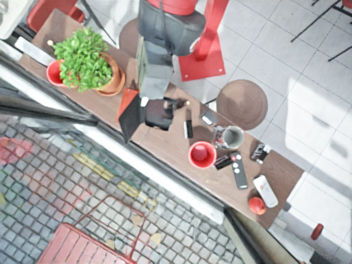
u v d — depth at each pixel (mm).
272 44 1823
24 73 1297
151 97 350
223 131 668
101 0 1863
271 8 1839
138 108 473
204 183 787
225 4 1045
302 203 1755
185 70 1810
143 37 272
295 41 1822
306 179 1764
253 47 1824
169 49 270
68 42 567
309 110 1792
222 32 1834
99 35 596
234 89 1084
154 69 289
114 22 1852
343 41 1816
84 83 590
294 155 1775
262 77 1811
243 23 1836
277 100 1799
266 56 1819
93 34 590
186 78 1806
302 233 1744
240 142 669
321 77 1804
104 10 1858
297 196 1759
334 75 1803
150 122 555
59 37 821
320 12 1831
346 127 1781
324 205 1752
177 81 1818
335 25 1824
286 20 1832
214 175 787
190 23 238
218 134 721
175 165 791
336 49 1814
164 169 1251
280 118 1791
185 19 240
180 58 1815
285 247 732
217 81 1814
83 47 546
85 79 560
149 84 317
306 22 1828
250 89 1083
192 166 790
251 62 1818
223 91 1087
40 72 815
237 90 1084
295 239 1230
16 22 1107
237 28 1834
